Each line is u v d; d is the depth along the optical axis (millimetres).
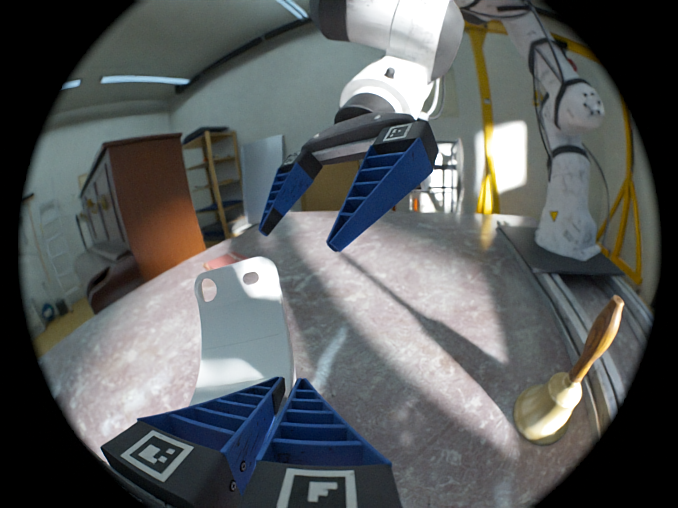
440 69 180
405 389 221
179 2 821
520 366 202
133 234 625
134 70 1527
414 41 153
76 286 1814
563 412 98
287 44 2032
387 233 728
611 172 1127
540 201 1808
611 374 93
